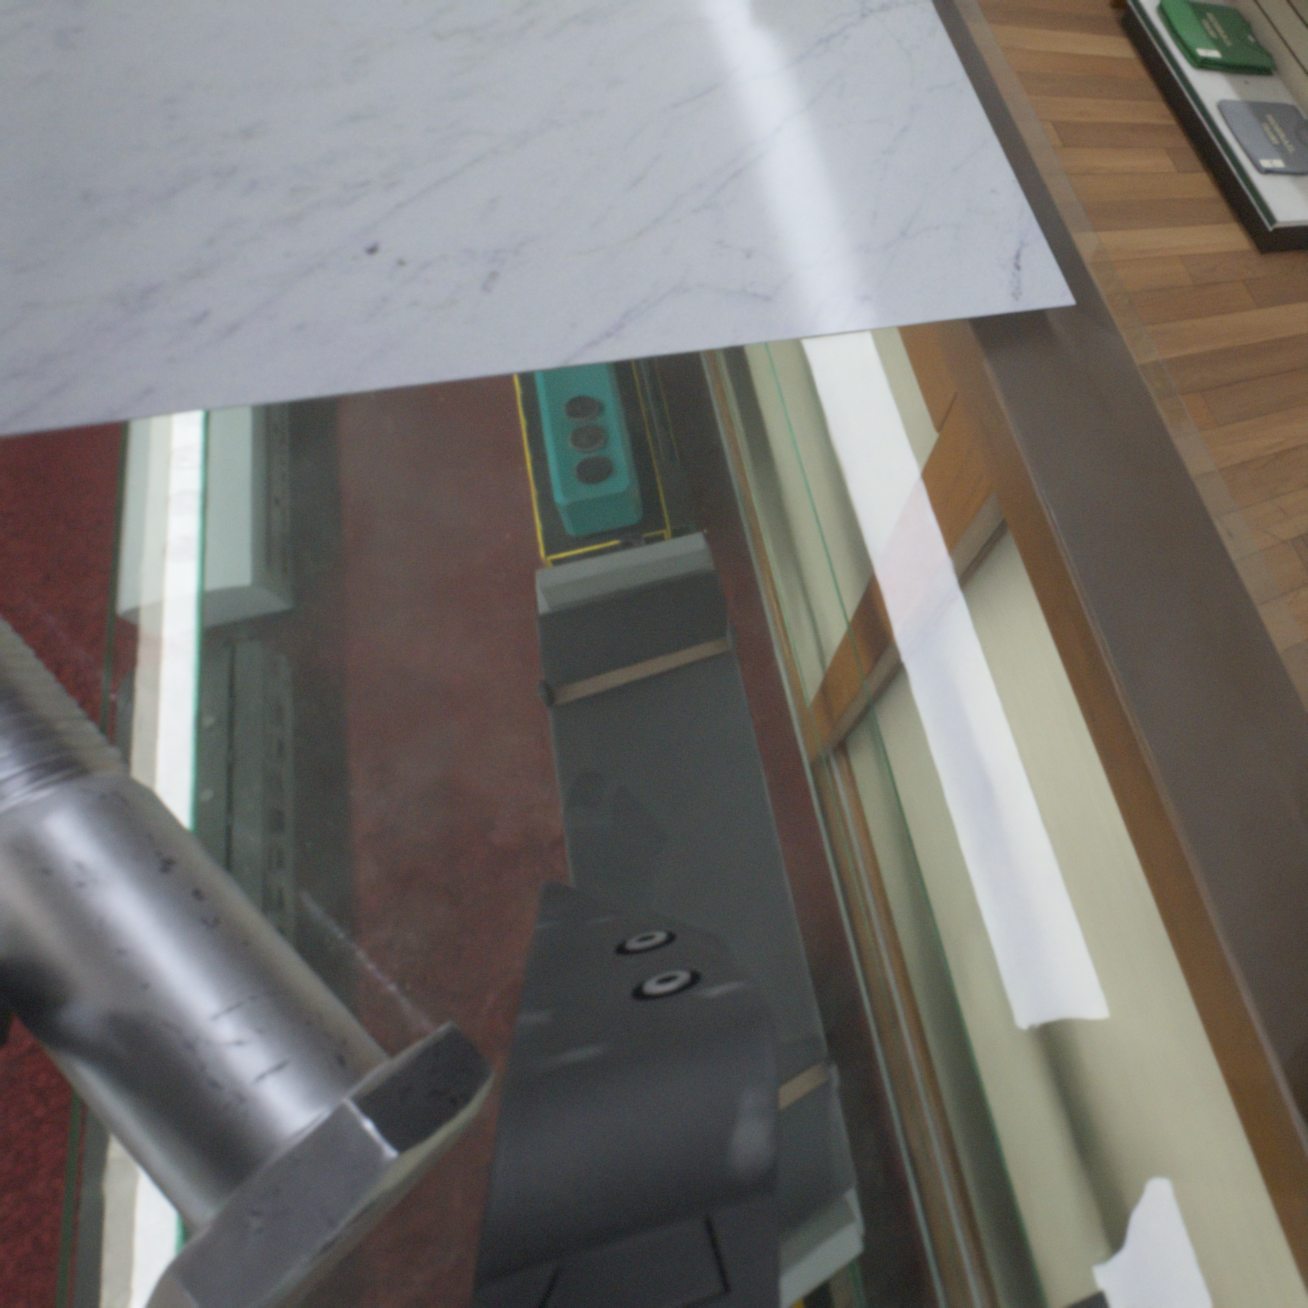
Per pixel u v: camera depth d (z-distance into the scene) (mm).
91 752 102
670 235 190
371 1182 86
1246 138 1873
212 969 93
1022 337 235
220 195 154
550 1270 55
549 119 193
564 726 290
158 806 102
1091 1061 326
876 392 350
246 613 569
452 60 191
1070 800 300
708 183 203
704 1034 67
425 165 174
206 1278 79
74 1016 87
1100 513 213
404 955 538
